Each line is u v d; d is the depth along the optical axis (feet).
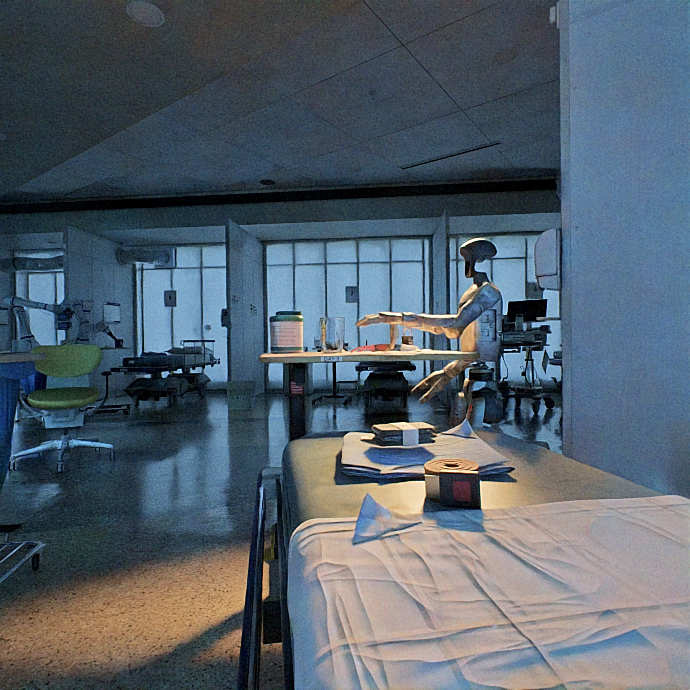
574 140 6.625
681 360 5.941
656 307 6.090
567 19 6.648
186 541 6.904
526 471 2.954
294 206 23.184
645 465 6.188
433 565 1.707
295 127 16.689
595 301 6.502
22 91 10.917
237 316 22.548
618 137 6.311
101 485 9.707
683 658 1.194
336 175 21.542
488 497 2.475
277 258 27.112
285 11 8.386
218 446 13.256
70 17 8.473
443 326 5.263
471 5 10.719
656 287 6.087
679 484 5.973
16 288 28.873
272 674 4.112
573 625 1.338
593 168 6.491
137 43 9.227
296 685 1.463
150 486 9.599
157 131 16.872
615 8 6.306
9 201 24.759
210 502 8.587
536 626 1.339
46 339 28.702
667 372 6.030
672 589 1.522
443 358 4.997
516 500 2.422
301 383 4.811
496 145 18.438
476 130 17.100
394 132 17.183
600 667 1.166
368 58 12.677
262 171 20.928
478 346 5.609
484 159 19.850
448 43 12.079
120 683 4.025
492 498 2.458
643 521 2.088
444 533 1.963
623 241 6.296
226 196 23.329
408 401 22.675
